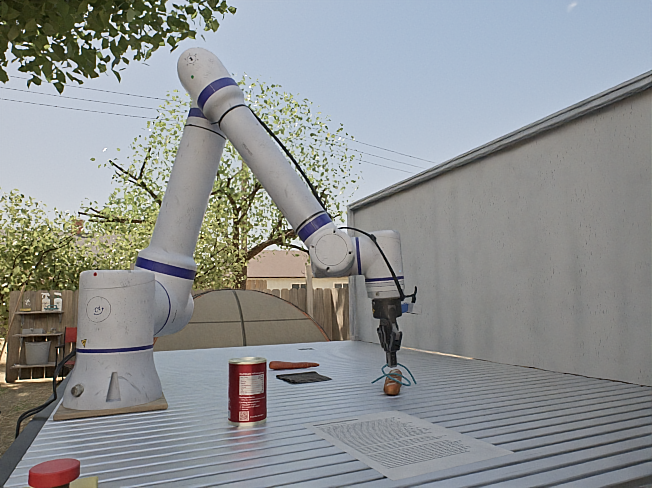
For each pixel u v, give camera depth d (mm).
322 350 2024
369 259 1139
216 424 831
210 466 619
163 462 640
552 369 1351
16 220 7961
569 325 1316
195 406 978
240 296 4776
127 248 8913
